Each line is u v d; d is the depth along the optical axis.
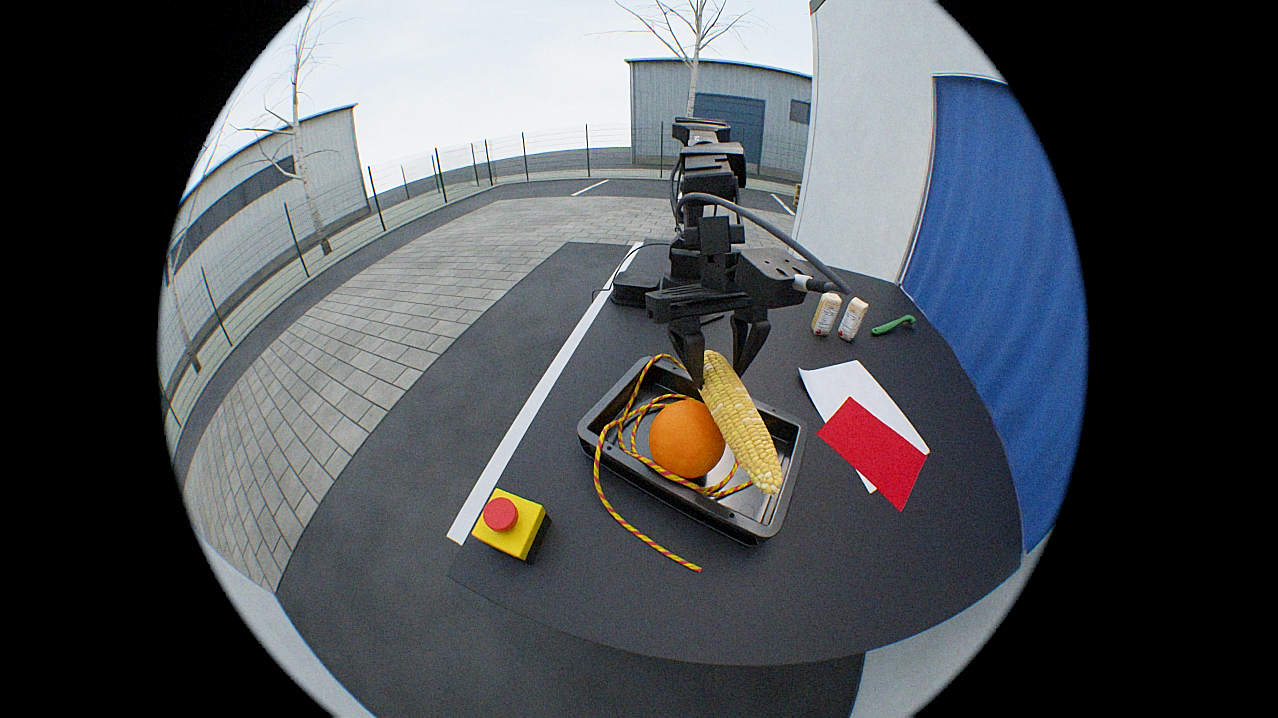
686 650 0.216
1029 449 0.177
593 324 0.698
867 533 0.286
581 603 0.265
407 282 3.145
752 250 0.209
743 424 0.272
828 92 1.558
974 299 0.478
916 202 0.838
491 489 0.383
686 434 0.319
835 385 0.517
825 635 0.193
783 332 0.661
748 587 0.268
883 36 0.545
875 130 1.054
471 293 2.757
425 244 4.406
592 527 0.343
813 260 0.144
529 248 3.679
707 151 0.270
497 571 0.288
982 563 0.137
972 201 0.410
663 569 0.298
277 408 1.455
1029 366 0.229
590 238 3.874
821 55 1.449
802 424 0.388
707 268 0.278
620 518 0.347
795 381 0.534
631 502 0.370
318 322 2.562
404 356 2.001
